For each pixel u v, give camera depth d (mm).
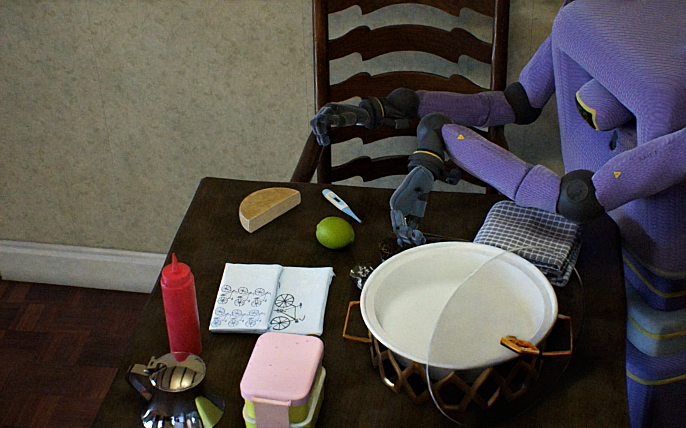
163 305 2147
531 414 1905
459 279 2103
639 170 2001
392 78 2719
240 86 2960
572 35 2215
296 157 3053
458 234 2299
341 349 2040
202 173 3132
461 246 2099
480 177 2119
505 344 1794
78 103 3073
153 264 3320
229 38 2888
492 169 2096
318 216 2358
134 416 1923
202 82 2973
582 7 2239
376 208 2376
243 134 3040
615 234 2287
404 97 2439
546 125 2876
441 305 2063
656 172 1994
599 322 2081
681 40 2087
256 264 2210
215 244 2292
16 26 2972
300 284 2169
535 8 2709
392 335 2002
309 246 2279
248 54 2905
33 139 3163
